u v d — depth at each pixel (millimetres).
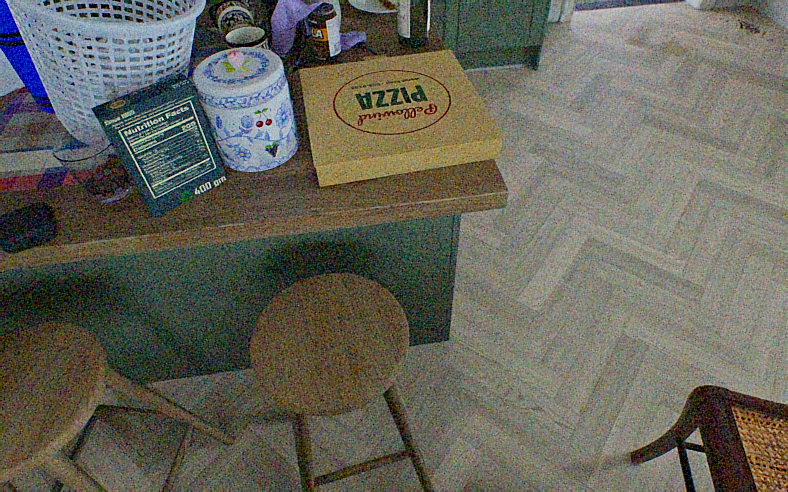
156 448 1444
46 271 1152
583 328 1686
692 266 1856
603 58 2936
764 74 2769
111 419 1350
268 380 880
